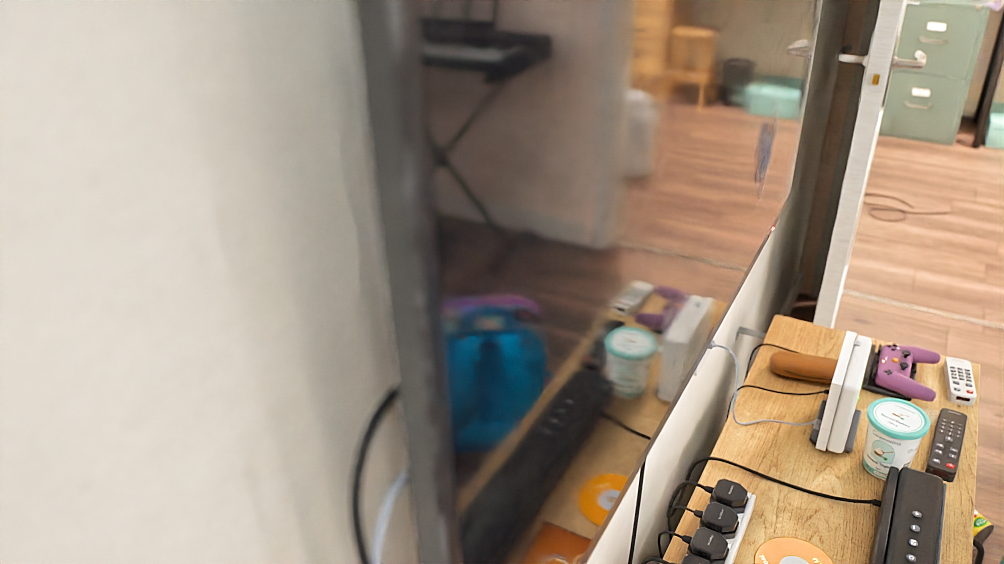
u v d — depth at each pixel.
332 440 0.444
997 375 2.261
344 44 0.376
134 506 0.326
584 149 0.401
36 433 0.278
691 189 0.620
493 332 0.355
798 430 1.362
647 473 1.228
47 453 0.284
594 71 0.389
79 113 0.265
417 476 0.349
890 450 1.209
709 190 0.679
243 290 0.354
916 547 1.054
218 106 0.317
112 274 0.291
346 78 0.383
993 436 2.035
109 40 0.268
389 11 0.241
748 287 1.715
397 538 0.541
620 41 0.410
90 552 0.311
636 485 1.178
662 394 0.702
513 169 0.335
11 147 0.247
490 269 0.338
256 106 0.335
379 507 0.509
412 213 0.277
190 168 0.312
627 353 0.565
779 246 2.034
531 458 0.438
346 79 0.383
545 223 0.379
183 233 0.317
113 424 0.307
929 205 3.296
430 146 0.274
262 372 0.379
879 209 3.276
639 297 0.558
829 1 1.833
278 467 0.406
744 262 0.937
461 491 0.365
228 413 0.364
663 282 0.610
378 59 0.252
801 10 0.891
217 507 0.372
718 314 0.861
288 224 0.371
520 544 0.456
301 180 0.372
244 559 0.399
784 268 2.256
